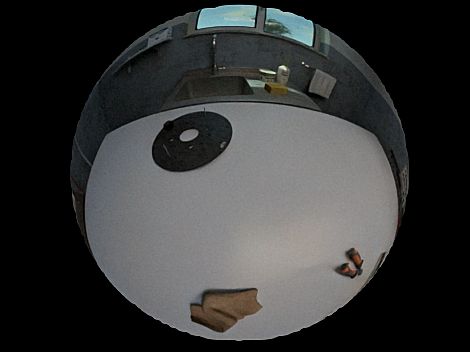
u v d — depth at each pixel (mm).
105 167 250
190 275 159
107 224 165
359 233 195
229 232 210
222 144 291
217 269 172
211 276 163
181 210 222
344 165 308
